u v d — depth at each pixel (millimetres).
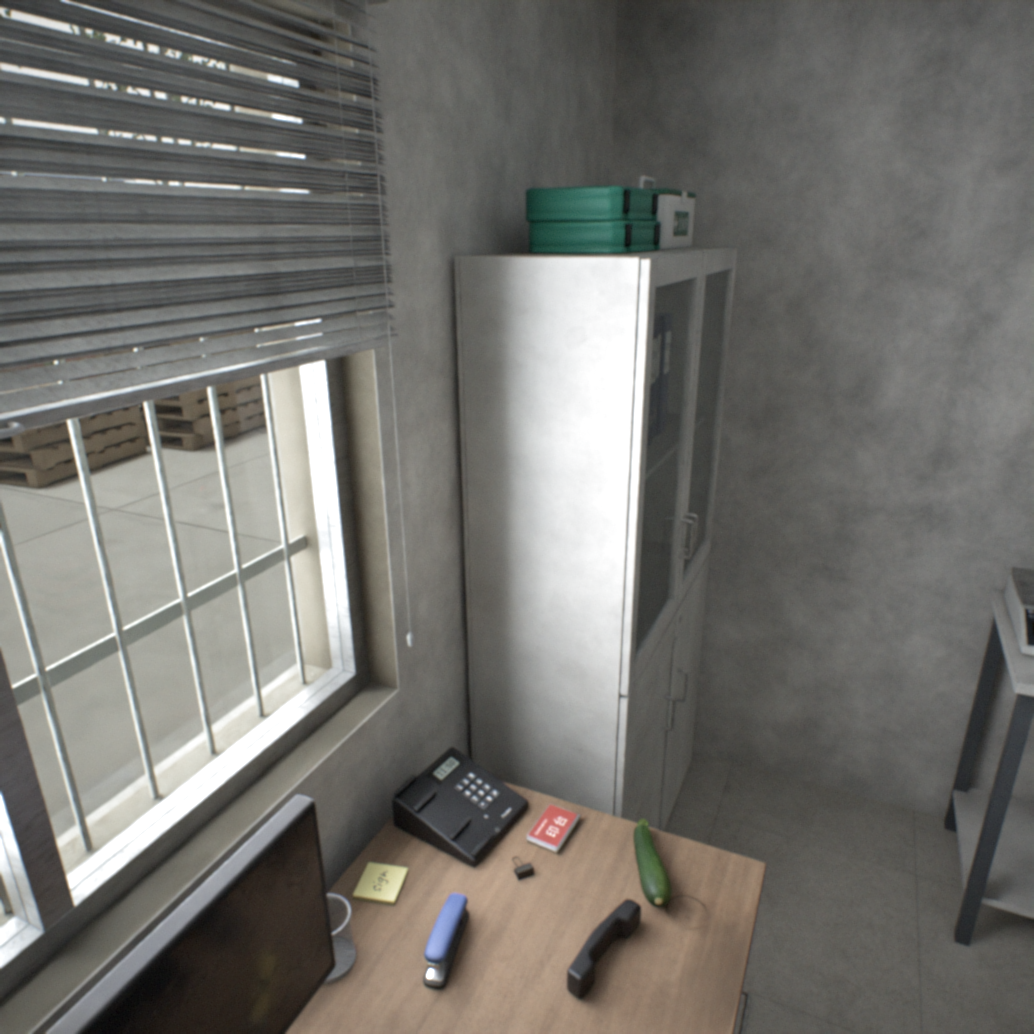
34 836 956
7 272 723
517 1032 1107
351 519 1472
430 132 1399
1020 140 1875
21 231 738
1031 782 2371
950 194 1970
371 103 1234
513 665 1781
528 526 1639
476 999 1155
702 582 2388
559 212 1548
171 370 917
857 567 2381
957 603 2291
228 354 1004
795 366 2266
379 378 1364
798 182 2106
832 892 2249
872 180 2032
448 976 1186
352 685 1557
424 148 1389
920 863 2349
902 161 1990
